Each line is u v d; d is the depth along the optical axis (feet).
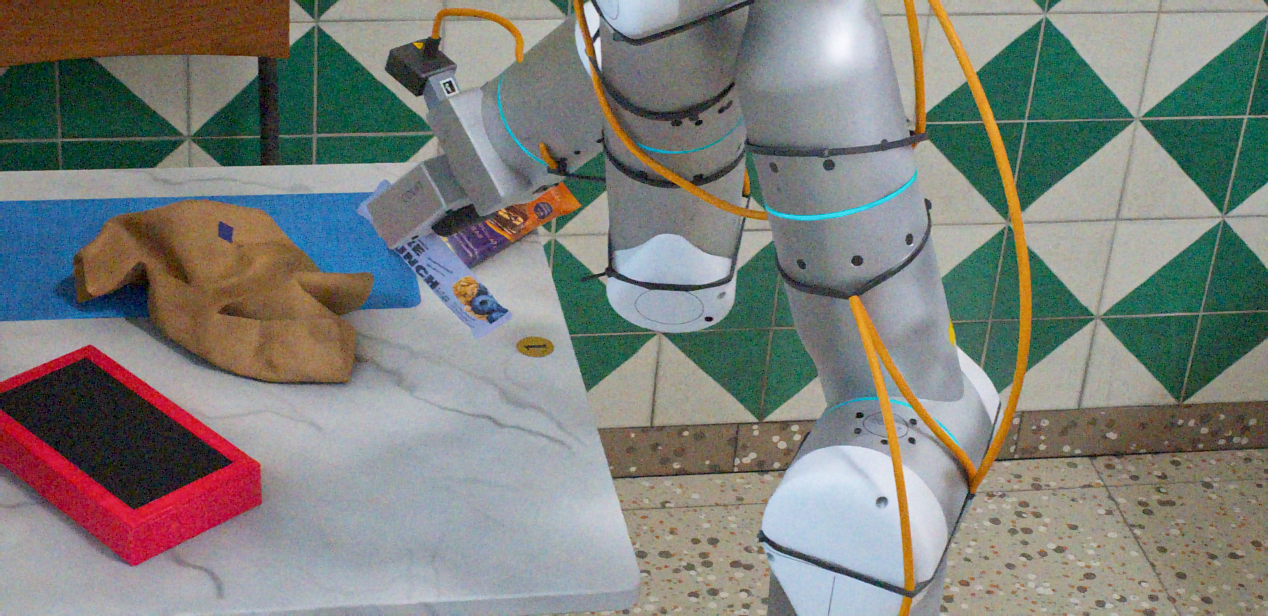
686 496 10.859
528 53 6.360
